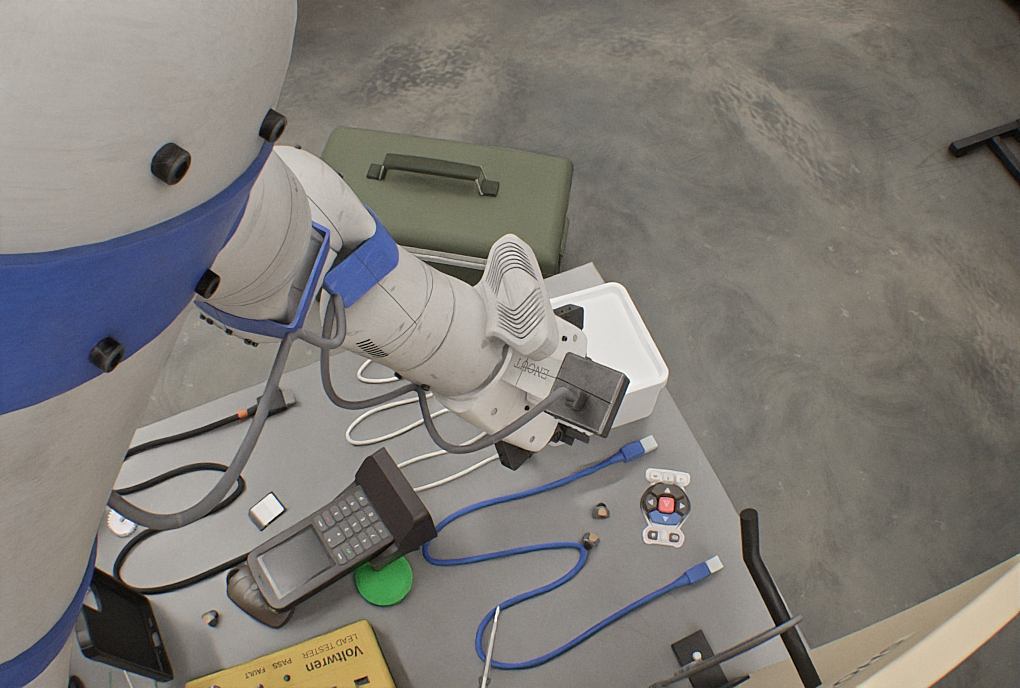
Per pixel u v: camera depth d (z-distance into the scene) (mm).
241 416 730
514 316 498
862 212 1858
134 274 95
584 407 495
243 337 405
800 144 1965
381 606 651
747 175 1898
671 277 1733
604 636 647
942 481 1501
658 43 2141
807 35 2212
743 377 1614
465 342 495
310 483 707
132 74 77
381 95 1993
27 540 118
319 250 399
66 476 117
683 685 625
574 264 1741
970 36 2315
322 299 473
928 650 247
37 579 132
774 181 1893
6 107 67
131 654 554
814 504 1475
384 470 660
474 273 1470
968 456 1530
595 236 1782
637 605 655
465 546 684
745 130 1979
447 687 621
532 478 718
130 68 76
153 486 697
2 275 74
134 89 78
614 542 690
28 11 66
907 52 2218
